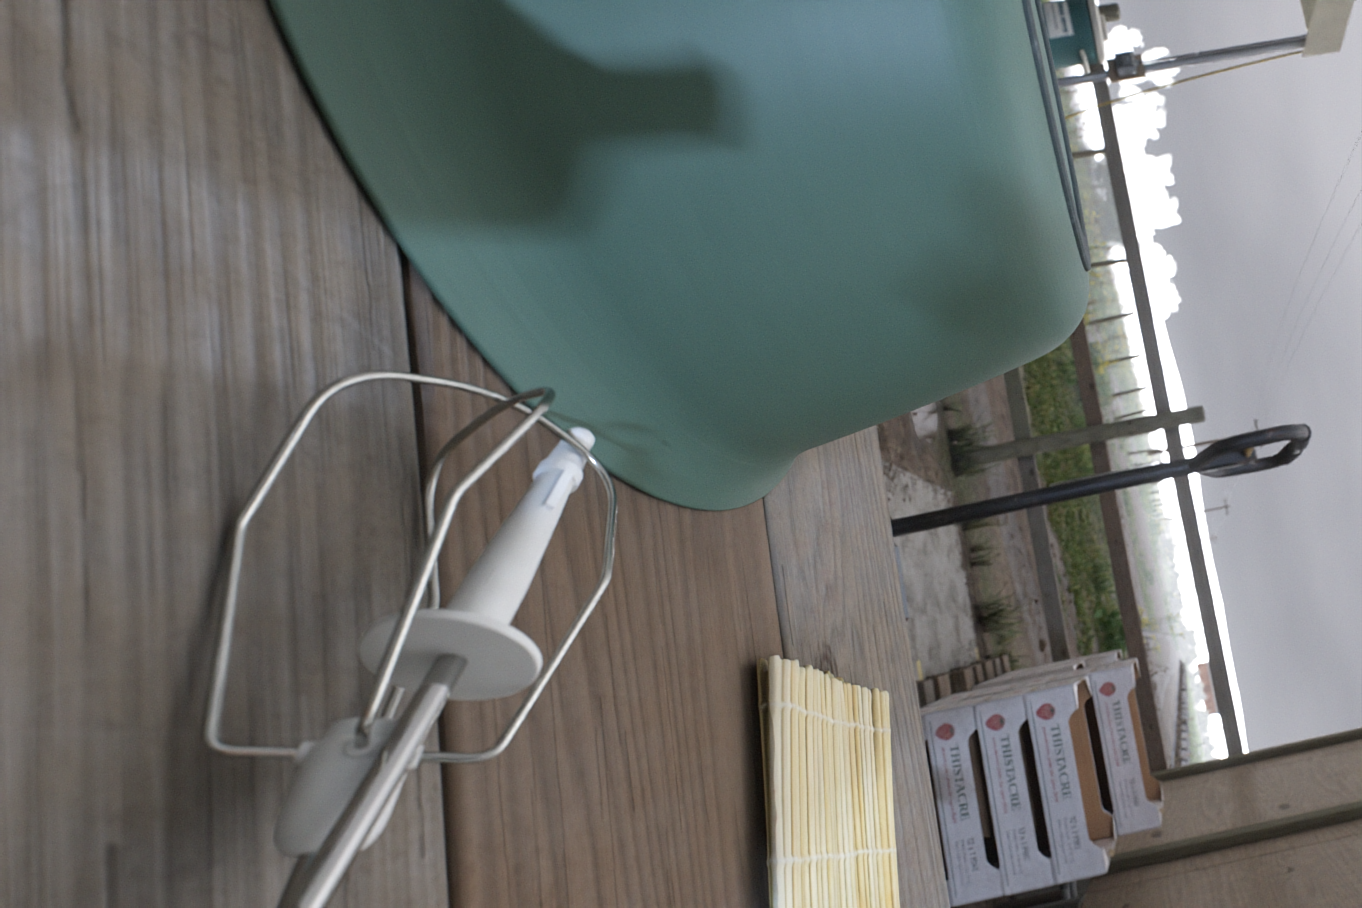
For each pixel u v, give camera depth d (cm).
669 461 27.1
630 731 24.4
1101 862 212.1
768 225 23.0
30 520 12.8
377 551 17.9
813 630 37.6
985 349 29.4
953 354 28.8
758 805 30.3
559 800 21.4
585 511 24.3
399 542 18.4
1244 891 227.1
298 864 13.9
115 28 15.3
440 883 17.9
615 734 23.8
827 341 25.9
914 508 340.2
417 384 20.0
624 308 23.0
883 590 47.5
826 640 38.7
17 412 12.9
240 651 15.1
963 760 215.0
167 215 15.4
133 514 14.1
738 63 21.3
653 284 22.9
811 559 38.8
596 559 24.4
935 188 24.0
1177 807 336.6
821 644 38.1
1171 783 384.5
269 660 15.5
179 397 15.0
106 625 13.5
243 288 16.4
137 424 14.4
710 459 28.5
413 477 19.1
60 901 12.4
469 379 21.1
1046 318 29.6
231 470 15.6
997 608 451.0
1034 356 32.5
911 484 342.5
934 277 25.6
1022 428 436.0
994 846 243.1
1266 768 375.6
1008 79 23.9
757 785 30.5
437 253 20.3
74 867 12.6
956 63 22.9
